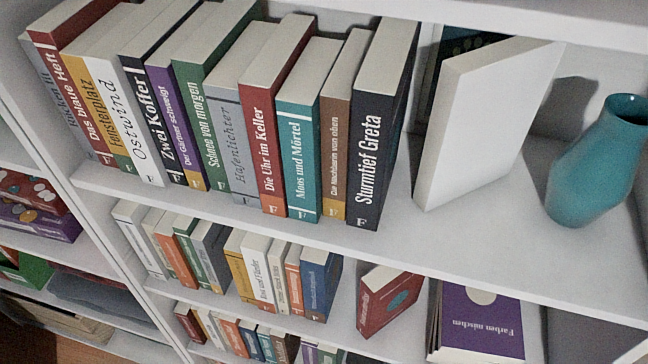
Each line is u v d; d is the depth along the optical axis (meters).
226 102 0.443
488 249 0.529
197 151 0.541
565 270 0.508
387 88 0.392
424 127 0.649
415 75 0.604
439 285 0.795
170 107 0.486
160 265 0.823
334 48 0.472
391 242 0.537
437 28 0.565
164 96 0.475
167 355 1.441
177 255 0.754
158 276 0.855
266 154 0.479
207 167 0.561
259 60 0.436
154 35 0.471
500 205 0.573
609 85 0.568
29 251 0.915
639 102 0.450
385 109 0.400
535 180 0.600
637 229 0.545
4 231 0.946
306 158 0.468
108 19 0.518
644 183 0.563
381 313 0.731
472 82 0.420
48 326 1.509
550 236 0.540
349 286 0.851
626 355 0.519
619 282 0.497
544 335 0.782
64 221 0.894
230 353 1.106
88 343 1.469
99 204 0.689
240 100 0.436
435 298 0.827
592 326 0.619
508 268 0.511
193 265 0.783
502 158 0.565
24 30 0.499
